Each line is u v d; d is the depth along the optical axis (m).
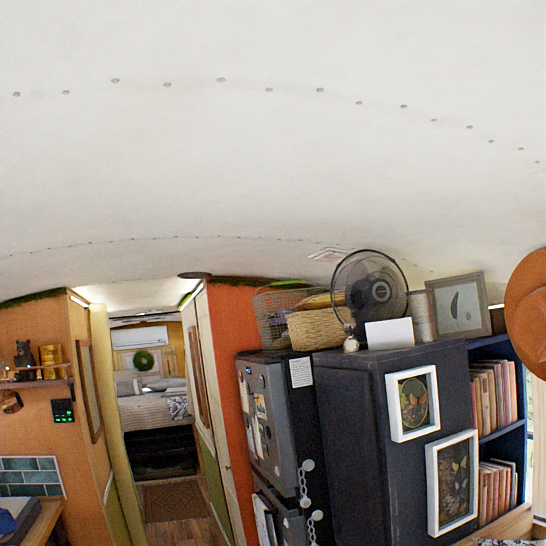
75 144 0.547
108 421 2.223
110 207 0.858
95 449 1.836
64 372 1.544
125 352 5.659
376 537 0.995
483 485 1.082
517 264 1.136
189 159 0.683
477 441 1.033
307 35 0.388
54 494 1.549
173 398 4.465
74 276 1.549
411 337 1.074
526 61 0.394
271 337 1.822
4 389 1.568
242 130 0.600
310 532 1.353
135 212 0.923
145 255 1.400
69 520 1.554
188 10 0.326
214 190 0.849
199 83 0.460
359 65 0.447
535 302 0.928
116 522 1.831
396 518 0.963
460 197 0.875
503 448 1.239
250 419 1.740
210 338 2.064
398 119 0.579
